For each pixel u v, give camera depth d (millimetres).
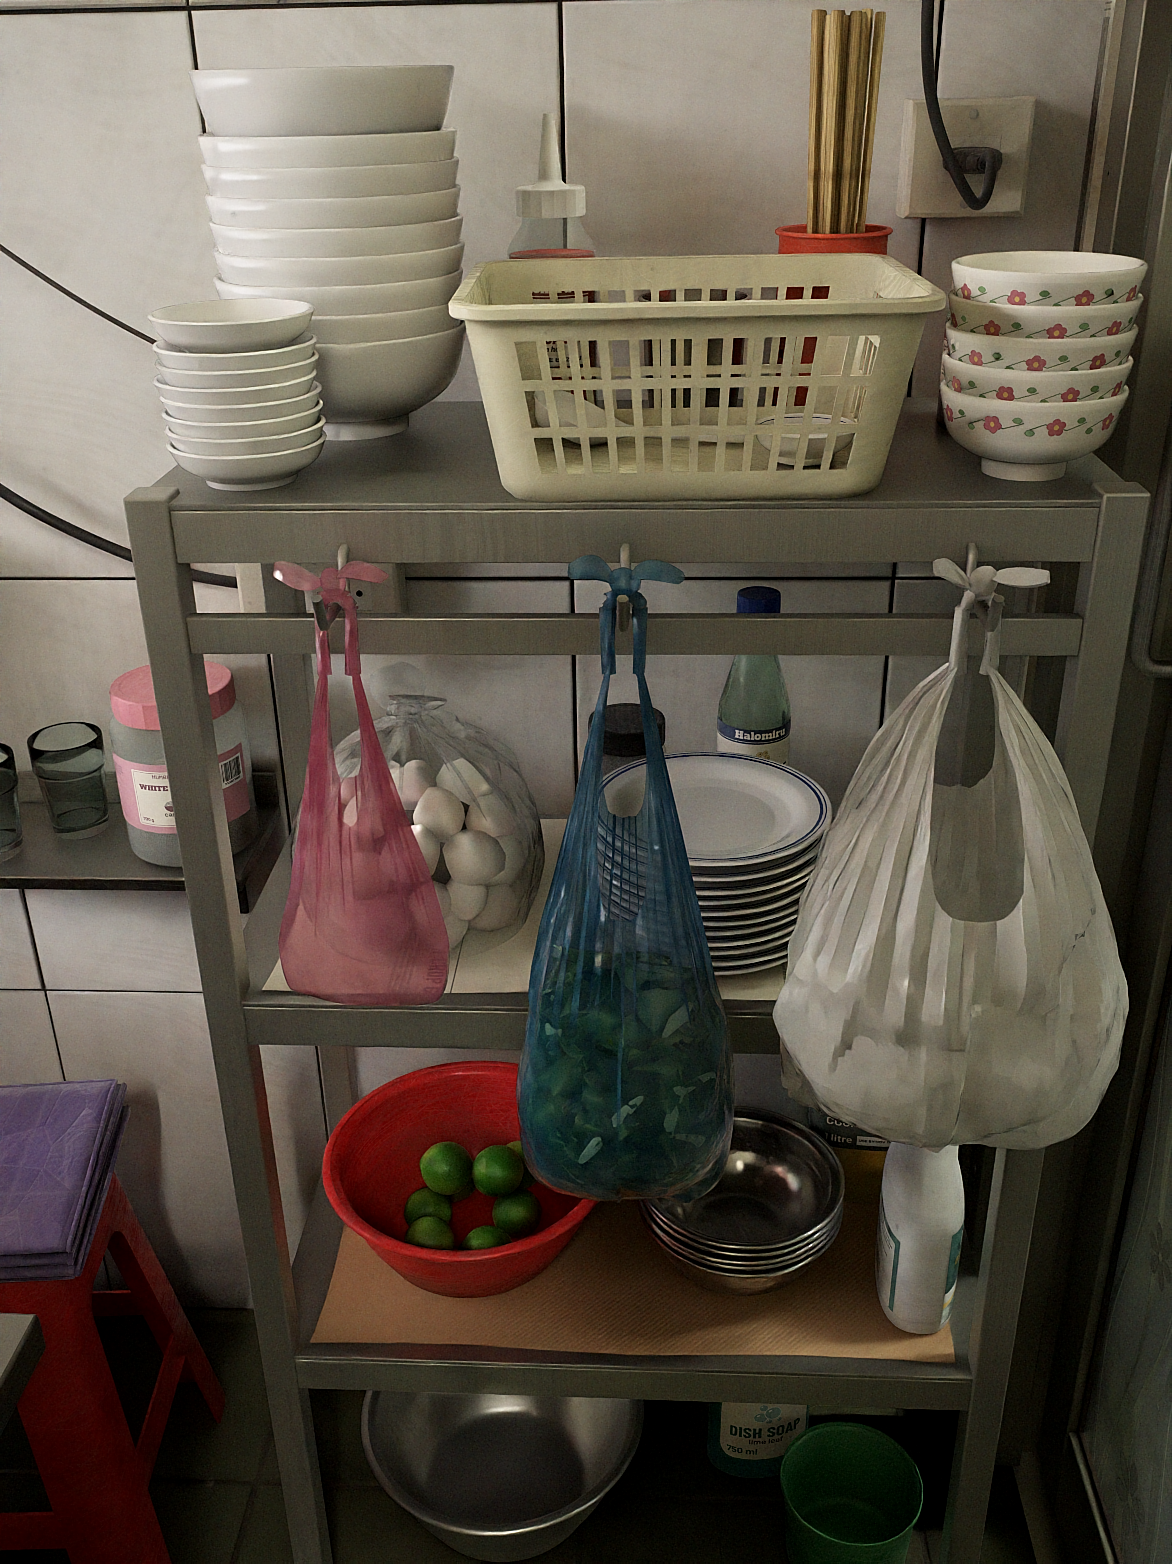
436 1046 933
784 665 1143
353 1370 1071
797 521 764
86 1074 1369
